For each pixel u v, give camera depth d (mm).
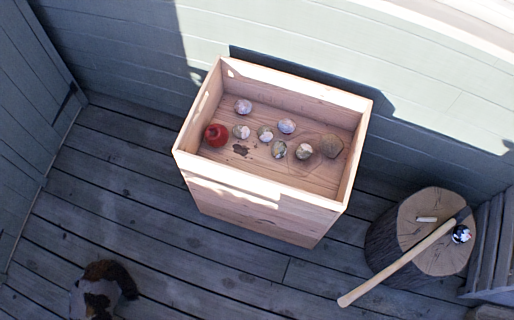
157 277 1615
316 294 1600
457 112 1143
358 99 1175
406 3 794
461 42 887
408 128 1330
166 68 1518
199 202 1543
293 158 1323
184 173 1256
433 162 1472
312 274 1631
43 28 1506
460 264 1270
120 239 1671
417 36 938
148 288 1596
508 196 1380
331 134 1284
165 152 1826
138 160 1810
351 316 1564
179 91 1661
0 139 1352
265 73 1221
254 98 1382
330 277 1626
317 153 1331
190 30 1244
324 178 1299
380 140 1472
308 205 1130
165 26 1263
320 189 1285
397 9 798
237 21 1134
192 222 1726
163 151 1828
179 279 1642
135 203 1733
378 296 1595
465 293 1477
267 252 1664
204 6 1114
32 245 1643
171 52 1402
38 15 1415
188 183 1347
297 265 1645
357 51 1083
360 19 961
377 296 1595
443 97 1108
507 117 1057
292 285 1613
